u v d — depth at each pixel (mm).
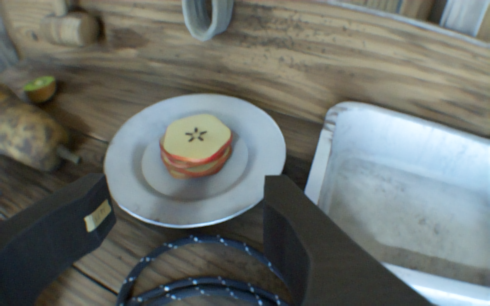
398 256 235
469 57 227
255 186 271
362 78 292
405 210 267
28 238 85
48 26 344
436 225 255
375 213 266
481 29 260
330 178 290
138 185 272
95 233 113
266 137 317
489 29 255
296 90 336
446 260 229
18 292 77
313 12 266
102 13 361
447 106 269
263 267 236
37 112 279
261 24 296
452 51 232
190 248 246
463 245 238
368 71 284
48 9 392
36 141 263
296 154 323
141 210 250
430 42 236
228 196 264
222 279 221
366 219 261
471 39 216
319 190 216
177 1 311
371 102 307
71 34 336
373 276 67
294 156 321
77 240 106
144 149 317
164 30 347
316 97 332
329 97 325
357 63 284
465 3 208
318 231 85
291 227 88
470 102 254
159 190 280
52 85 387
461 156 275
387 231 252
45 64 489
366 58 276
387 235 249
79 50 432
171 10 323
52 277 95
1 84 293
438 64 246
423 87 269
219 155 286
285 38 297
